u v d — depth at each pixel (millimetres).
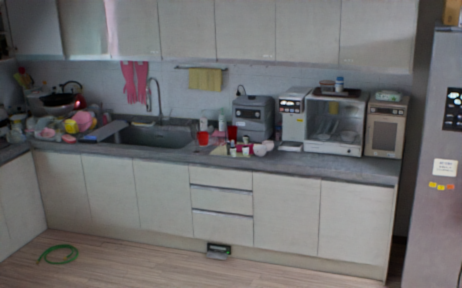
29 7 3922
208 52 3724
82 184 4208
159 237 4295
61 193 4324
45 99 4269
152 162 3902
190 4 3591
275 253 4022
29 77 4562
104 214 4287
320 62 3520
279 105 3648
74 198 4305
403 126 3500
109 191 4157
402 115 3466
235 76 4069
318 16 3376
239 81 4079
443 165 3142
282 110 3657
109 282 3862
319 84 3900
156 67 4232
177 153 3786
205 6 3567
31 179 4260
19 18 3995
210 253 4142
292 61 3575
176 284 3835
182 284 3834
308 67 3560
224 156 3717
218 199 3882
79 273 3974
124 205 4178
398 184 3576
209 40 3678
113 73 4376
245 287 3794
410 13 3194
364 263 3826
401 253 4200
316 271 3975
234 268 4023
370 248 3691
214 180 3814
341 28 3369
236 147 3836
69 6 3866
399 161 3614
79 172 4159
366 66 3453
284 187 3669
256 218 3860
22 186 4168
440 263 3463
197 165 3805
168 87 4287
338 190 3554
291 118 3812
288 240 3867
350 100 3503
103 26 3865
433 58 2869
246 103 3828
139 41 3839
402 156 3704
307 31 3445
